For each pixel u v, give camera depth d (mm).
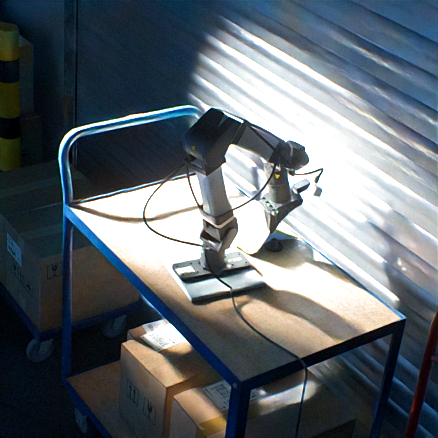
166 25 3277
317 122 2739
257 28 2867
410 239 2536
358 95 2573
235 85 3026
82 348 3584
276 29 2794
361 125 2591
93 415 2972
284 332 2382
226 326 2381
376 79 2508
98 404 3019
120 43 3571
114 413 2991
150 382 2769
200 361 2812
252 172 3059
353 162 2652
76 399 3057
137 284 2519
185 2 3150
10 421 3235
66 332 3022
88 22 3740
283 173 2546
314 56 2685
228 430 2295
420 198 2477
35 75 4391
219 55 3062
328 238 2819
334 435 2605
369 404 2840
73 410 3213
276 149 2463
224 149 2325
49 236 3345
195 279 2515
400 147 2488
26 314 3454
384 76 2477
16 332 3627
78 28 3814
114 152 3805
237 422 2261
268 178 2417
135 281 2524
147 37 3397
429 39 2331
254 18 2868
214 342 2325
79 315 3444
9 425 3219
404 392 2698
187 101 3278
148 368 2765
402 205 2531
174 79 3314
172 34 3259
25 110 4131
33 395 3350
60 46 4110
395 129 2488
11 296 3542
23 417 3256
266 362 2279
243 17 2913
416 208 2491
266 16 2826
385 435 2812
